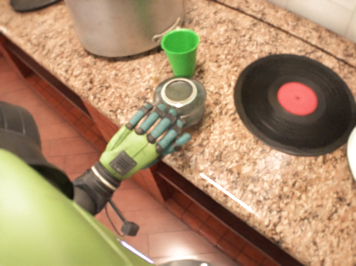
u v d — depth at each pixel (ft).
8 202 0.380
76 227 0.383
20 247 0.343
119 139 1.555
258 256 3.929
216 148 1.953
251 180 1.814
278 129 1.978
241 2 2.773
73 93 4.353
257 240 3.019
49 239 0.350
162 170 3.556
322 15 2.441
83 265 0.334
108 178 1.556
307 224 1.631
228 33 2.532
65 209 0.407
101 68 2.451
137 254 0.714
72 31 2.792
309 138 1.918
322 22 2.498
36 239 0.349
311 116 2.005
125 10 2.028
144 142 1.531
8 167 0.423
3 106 0.779
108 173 1.565
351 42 2.380
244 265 3.921
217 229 4.196
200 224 4.259
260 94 2.143
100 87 2.336
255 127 2.002
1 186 0.395
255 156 1.896
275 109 2.063
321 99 2.073
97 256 0.357
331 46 2.364
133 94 2.261
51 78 4.591
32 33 2.888
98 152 5.516
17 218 0.366
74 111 5.588
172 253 4.447
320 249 1.544
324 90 2.114
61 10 3.049
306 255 1.549
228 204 1.785
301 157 1.858
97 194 1.571
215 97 2.171
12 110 0.801
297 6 2.569
